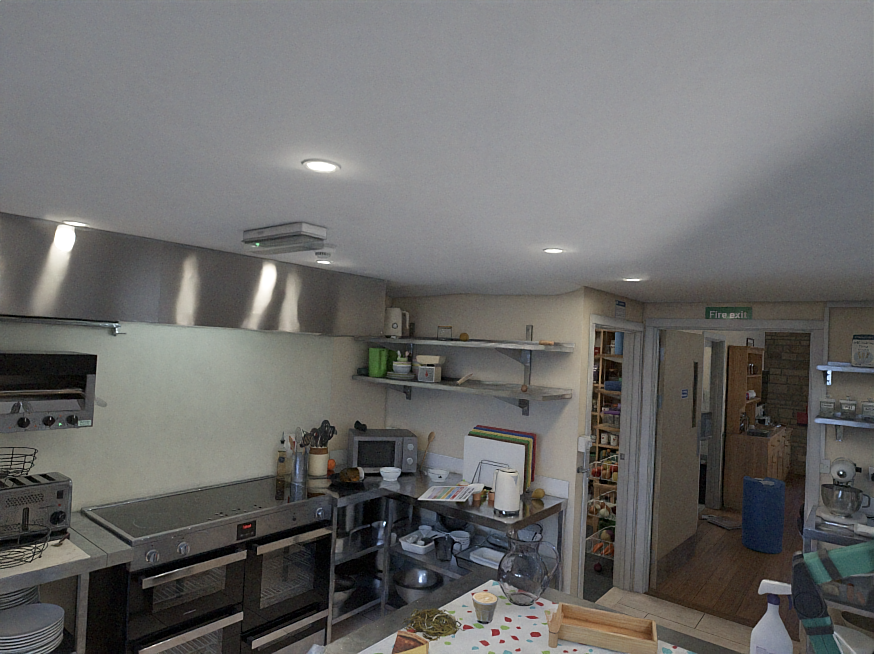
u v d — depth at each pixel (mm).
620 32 690
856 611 2850
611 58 753
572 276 2978
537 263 2592
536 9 652
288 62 810
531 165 1213
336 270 3240
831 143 999
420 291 4048
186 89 916
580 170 1229
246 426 3384
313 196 1574
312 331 3145
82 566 2108
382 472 3581
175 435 3037
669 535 4410
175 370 3030
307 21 701
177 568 2445
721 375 6578
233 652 2671
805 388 8761
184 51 791
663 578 4325
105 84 909
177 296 2529
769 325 3693
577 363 3371
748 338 7805
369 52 771
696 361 4827
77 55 815
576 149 1102
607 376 5840
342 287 3314
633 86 829
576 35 702
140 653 2269
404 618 1796
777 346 9036
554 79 821
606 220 1680
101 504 2726
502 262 2616
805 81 783
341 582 3477
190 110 1002
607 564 4671
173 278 2512
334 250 2387
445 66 799
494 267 2793
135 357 2862
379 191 1487
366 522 3865
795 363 8864
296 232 1937
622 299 3892
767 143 1017
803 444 8736
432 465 4025
